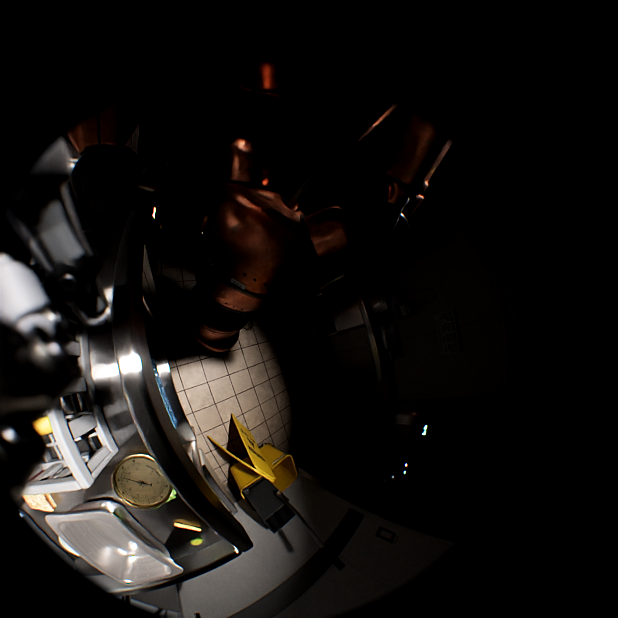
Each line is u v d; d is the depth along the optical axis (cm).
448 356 54.8
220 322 64.2
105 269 15.1
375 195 9.6
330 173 11.4
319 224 18.0
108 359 14.6
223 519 12.3
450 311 47.4
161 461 11.8
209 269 29.2
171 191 70.9
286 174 79.0
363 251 109.2
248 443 70.9
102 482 7.6
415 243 56.7
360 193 73.1
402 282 85.9
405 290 81.3
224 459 91.0
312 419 155.4
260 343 136.4
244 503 68.1
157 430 13.0
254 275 27.0
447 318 51.6
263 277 27.4
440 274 46.9
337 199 99.7
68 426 5.2
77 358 10.2
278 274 26.6
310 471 136.6
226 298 37.5
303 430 143.4
